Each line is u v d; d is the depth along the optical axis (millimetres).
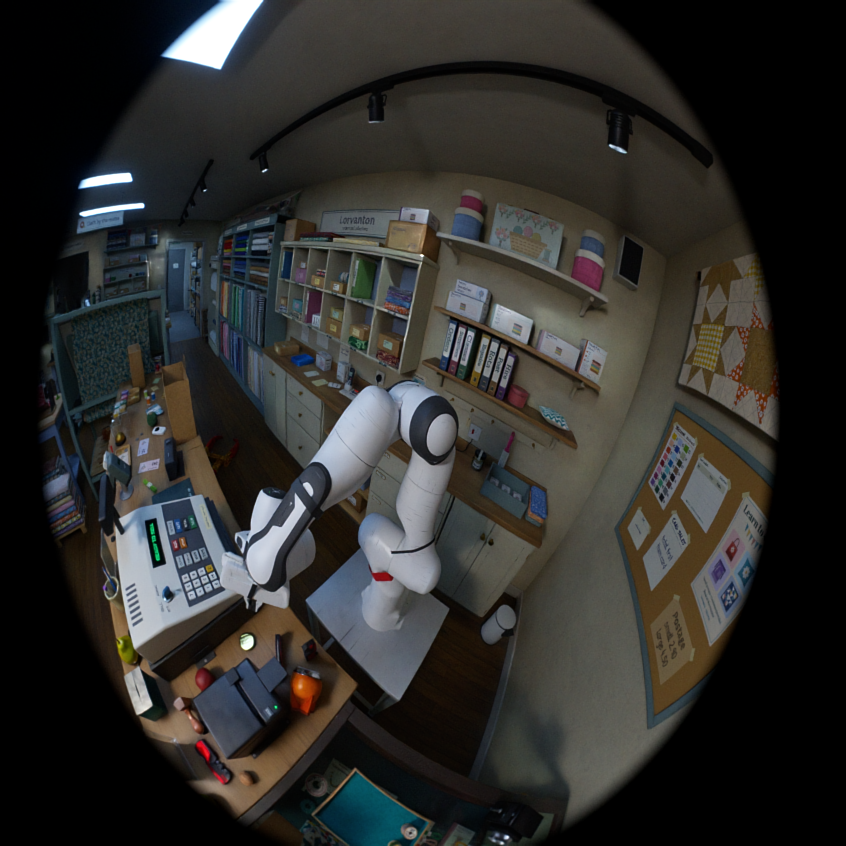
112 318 718
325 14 211
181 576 338
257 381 2767
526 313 1254
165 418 911
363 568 831
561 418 1136
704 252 302
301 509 349
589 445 1177
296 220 1784
